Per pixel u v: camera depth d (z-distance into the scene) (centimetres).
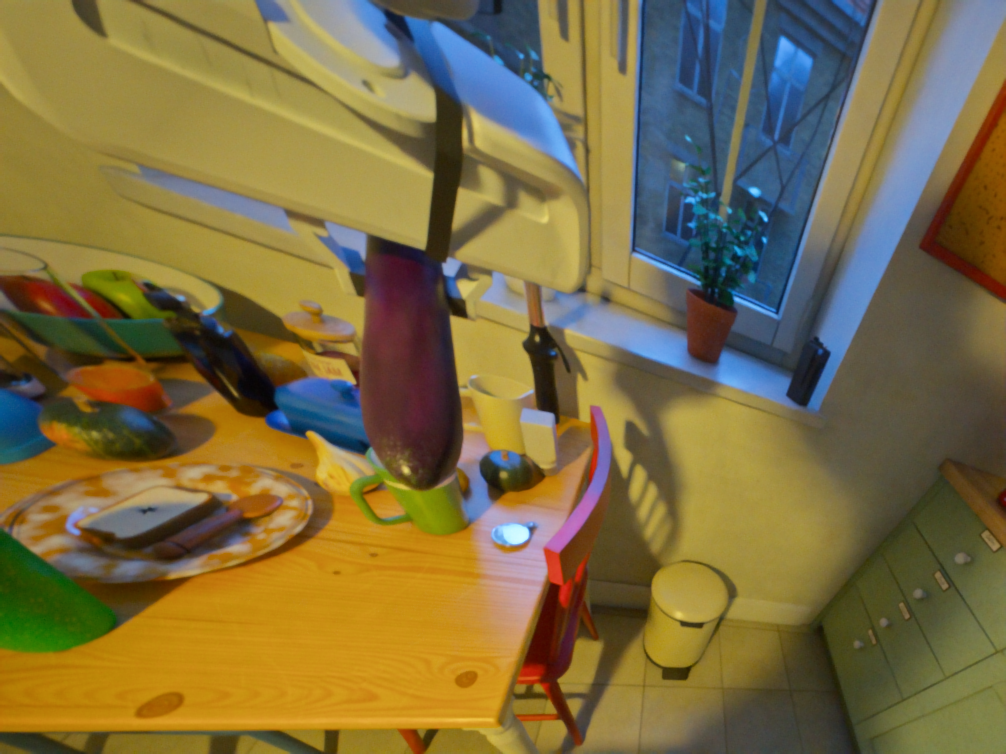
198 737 74.5
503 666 36.8
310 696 30.0
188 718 26.8
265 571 34.8
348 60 13.1
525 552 46.8
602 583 120.0
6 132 41.2
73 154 42.9
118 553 31.3
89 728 25.7
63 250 44.4
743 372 78.8
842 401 77.6
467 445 55.9
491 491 51.5
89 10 10.7
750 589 133.5
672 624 98.2
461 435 21.7
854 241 71.1
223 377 41.6
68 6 10.4
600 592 122.9
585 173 62.4
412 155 15.8
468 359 64.2
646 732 106.4
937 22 53.6
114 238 48.5
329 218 16.4
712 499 96.3
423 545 42.4
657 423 77.4
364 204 16.4
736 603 138.0
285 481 39.6
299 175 14.9
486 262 20.4
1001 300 65.1
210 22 11.4
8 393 33.5
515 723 50.7
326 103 13.7
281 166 14.5
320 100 13.6
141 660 27.9
